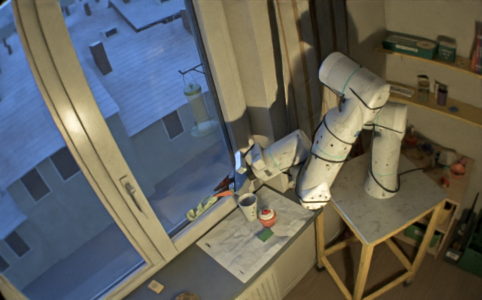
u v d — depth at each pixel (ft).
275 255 3.705
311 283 6.163
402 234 6.390
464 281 5.019
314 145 2.866
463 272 5.212
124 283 3.495
